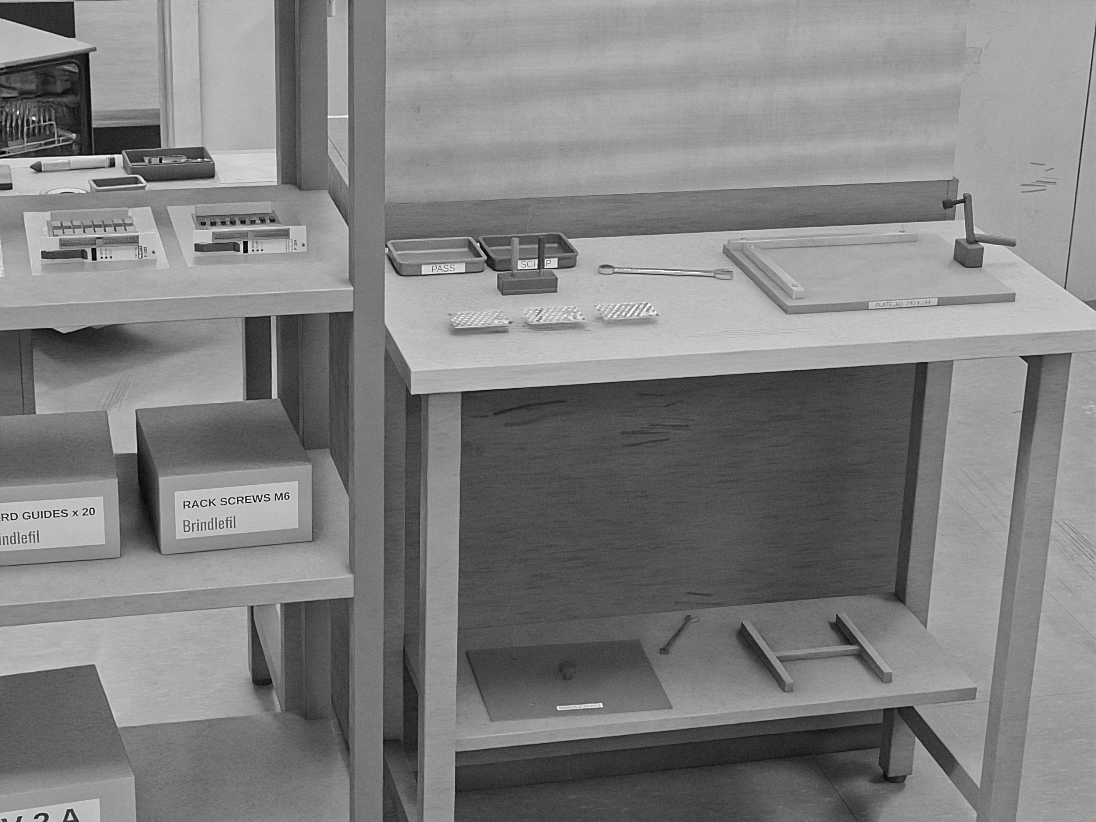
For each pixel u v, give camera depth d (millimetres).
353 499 2640
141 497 2863
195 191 2873
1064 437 4748
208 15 5105
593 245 3046
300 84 2840
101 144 6626
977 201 5081
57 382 4874
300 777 3026
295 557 2716
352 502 2648
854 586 3411
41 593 2609
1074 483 4526
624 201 3099
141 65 6557
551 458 3212
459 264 2912
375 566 2674
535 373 2634
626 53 3023
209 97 5173
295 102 2918
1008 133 5039
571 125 3041
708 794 3401
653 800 3381
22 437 2771
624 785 3418
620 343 2697
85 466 2695
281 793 2988
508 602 3279
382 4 2435
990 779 3080
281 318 3046
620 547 3291
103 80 6380
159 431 2801
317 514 2831
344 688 3411
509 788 3401
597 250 3026
